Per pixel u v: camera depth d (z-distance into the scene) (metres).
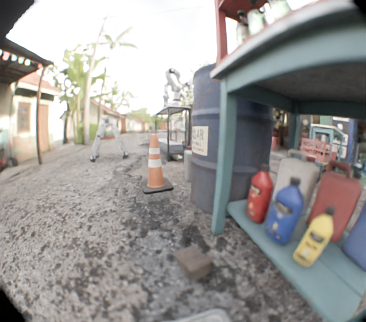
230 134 0.488
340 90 0.227
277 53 0.188
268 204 0.433
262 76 0.257
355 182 0.212
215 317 0.219
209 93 0.642
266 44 0.193
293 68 0.168
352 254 0.139
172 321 0.190
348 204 0.220
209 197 0.779
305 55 0.127
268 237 0.375
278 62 0.196
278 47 0.178
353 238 0.162
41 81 1.121
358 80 0.108
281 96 0.537
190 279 0.355
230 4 0.274
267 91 0.509
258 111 0.598
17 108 1.200
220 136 0.518
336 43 0.054
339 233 0.233
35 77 1.756
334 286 0.101
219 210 0.572
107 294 0.243
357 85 0.130
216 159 0.701
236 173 0.675
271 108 0.641
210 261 0.383
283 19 0.105
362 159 1.731
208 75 0.617
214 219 0.607
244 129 0.619
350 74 0.117
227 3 0.271
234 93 0.448
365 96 0.136
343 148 1.537
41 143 2.913
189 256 0.434
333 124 1.707
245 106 0.588
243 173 0.672
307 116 4.630
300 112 0.554
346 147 1.459
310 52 0.114
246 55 0.267
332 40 0.057
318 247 0.196
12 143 1.253
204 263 0.374
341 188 0.256
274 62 0.207
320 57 0.100
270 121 0.641
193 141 0.837
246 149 0.645
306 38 0.104
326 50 0.081
